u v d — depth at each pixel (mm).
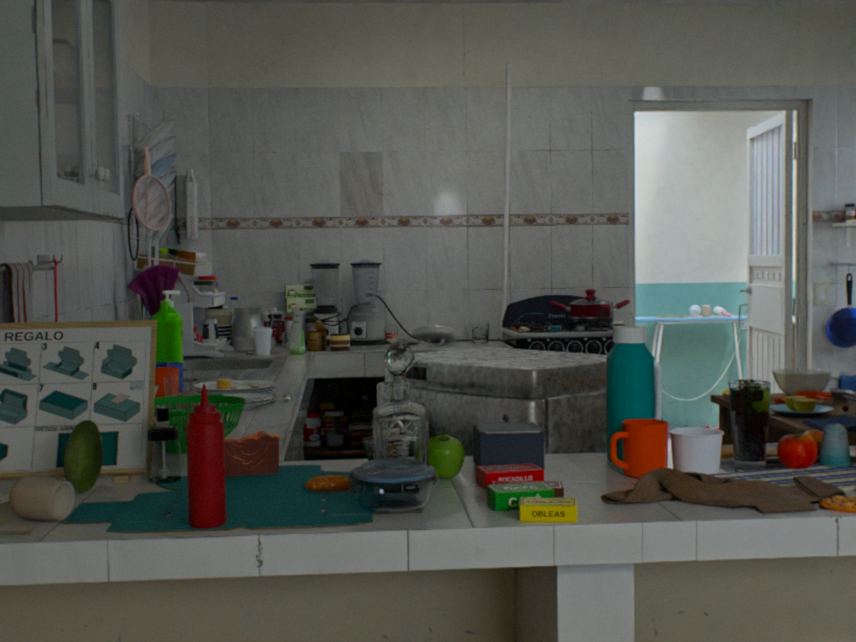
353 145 5374
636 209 8450
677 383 8545
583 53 5433
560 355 3912
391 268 5419
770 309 5993
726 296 8537
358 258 5405
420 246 5424
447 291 5445
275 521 1717
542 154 5444
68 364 2148
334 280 5402
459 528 1670
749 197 6440
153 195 4554
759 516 1718
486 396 3553
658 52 5459
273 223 5366
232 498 1887
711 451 2041
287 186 5362
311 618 2146
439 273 5438
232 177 5340
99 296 4051
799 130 5602
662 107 5536
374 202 5396
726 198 8497
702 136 8458
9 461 2060
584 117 5450
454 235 5433
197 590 2127
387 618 2157
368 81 5363
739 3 5472
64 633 2113
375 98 5370
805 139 5598
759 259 6218
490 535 1674
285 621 2143
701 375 8556
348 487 1946
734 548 1703
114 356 2163
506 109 5399
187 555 1642
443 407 3658
